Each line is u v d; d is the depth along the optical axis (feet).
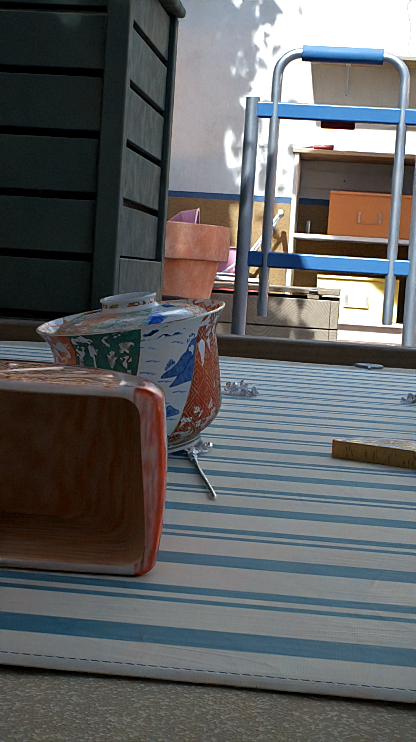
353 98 20.096
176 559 1.654
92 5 6.319
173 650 1.254
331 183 20.163
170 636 1.301
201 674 1.185
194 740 1.031
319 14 20.060
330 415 3.517
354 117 7.319
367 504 2.152
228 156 20.355
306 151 19.046
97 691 1.137
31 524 1.735
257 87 20.234
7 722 1.046
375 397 4.153
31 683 1.156
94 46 6.330
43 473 1.819
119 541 1.661
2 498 1.826
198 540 1.779
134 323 2.370
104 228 6.348
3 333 5.994
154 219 7.789
